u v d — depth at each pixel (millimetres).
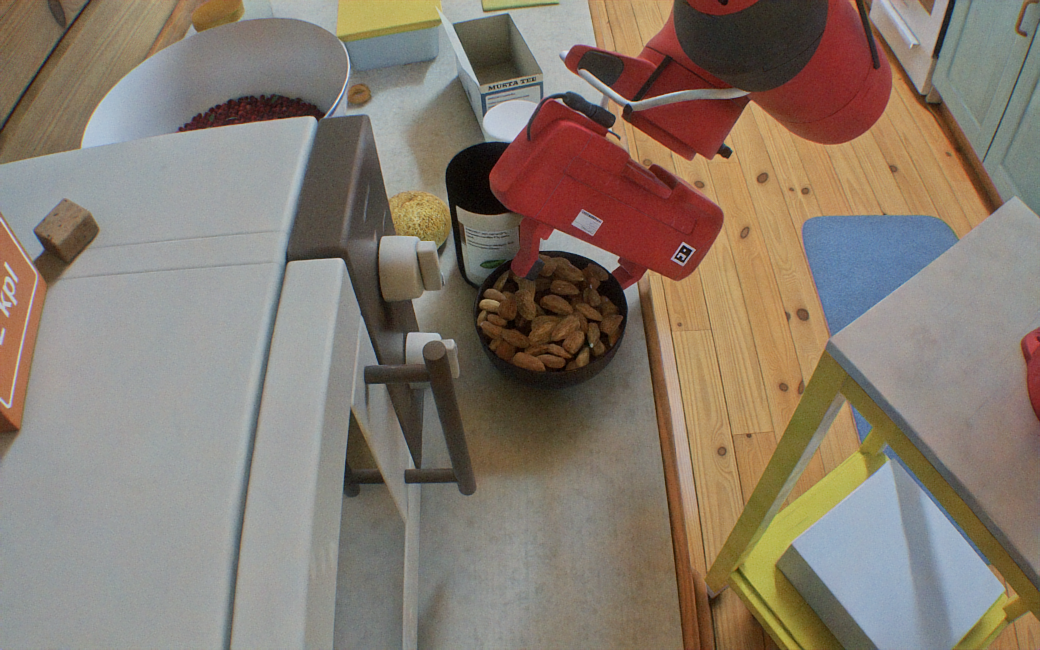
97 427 295
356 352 372
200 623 245
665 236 600
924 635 980
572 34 909
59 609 244
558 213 542
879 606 1018
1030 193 1664
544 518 540
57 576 252
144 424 296
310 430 296
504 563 520
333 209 370
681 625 488
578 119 522
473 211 587
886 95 458
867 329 705
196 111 780
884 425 675
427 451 576
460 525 538
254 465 287
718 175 2044
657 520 535
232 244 357
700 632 541
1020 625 1244
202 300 336
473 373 617
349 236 364
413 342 509
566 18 933
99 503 273
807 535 1101
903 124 2187
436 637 488
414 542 495
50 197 390
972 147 2043
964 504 606
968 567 1038
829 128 463
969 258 757
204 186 384
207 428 295
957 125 2118
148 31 882
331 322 329
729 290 1803
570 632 488
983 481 597
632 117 543
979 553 1350
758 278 1822
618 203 561
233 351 318
